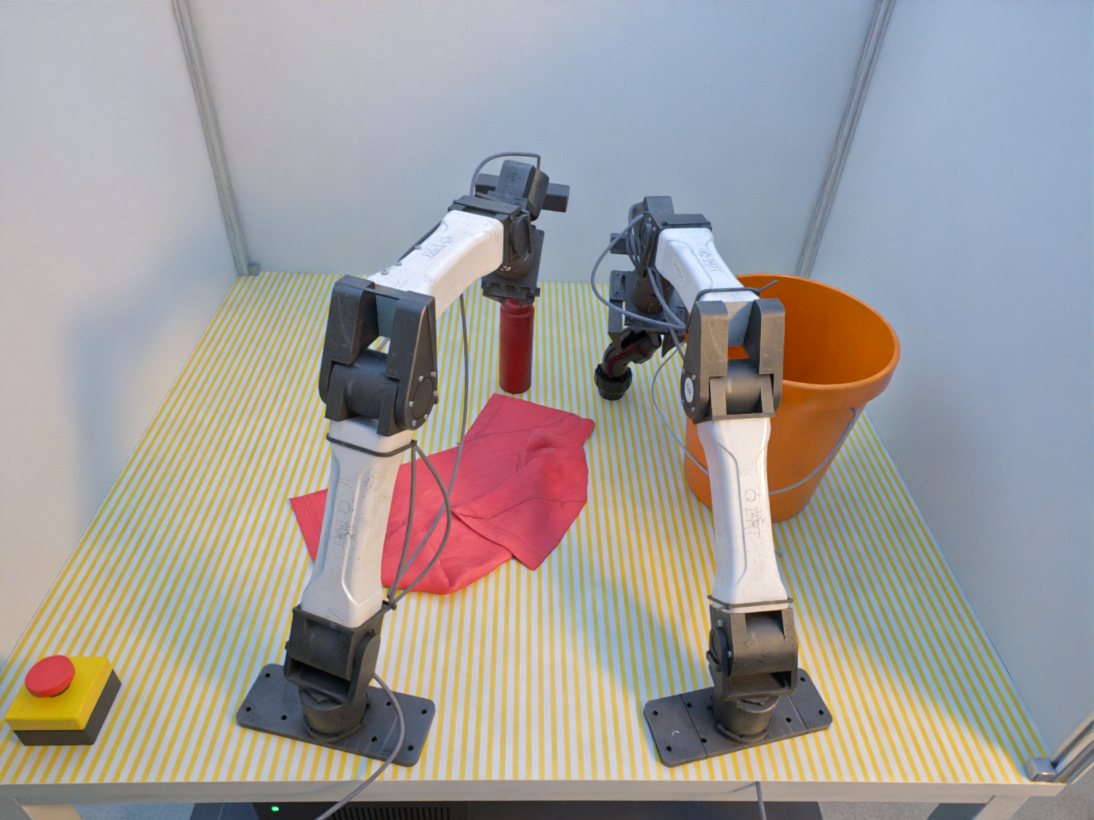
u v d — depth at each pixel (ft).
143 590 3.036
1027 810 5.412
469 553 3.246
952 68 3.459
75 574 3.079
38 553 2.939
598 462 3.750
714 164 4.600
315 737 2.563
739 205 4.772
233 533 3.282
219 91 4.268
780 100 4.372
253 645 2.873
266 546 3.237
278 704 2.664
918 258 3.691
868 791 2.654
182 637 2.884
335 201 4.691
